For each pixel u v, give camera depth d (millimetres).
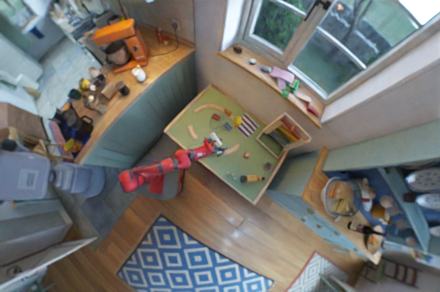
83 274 1038
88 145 680
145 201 1441
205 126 1128
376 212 611
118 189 1446
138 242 1296
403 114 272
